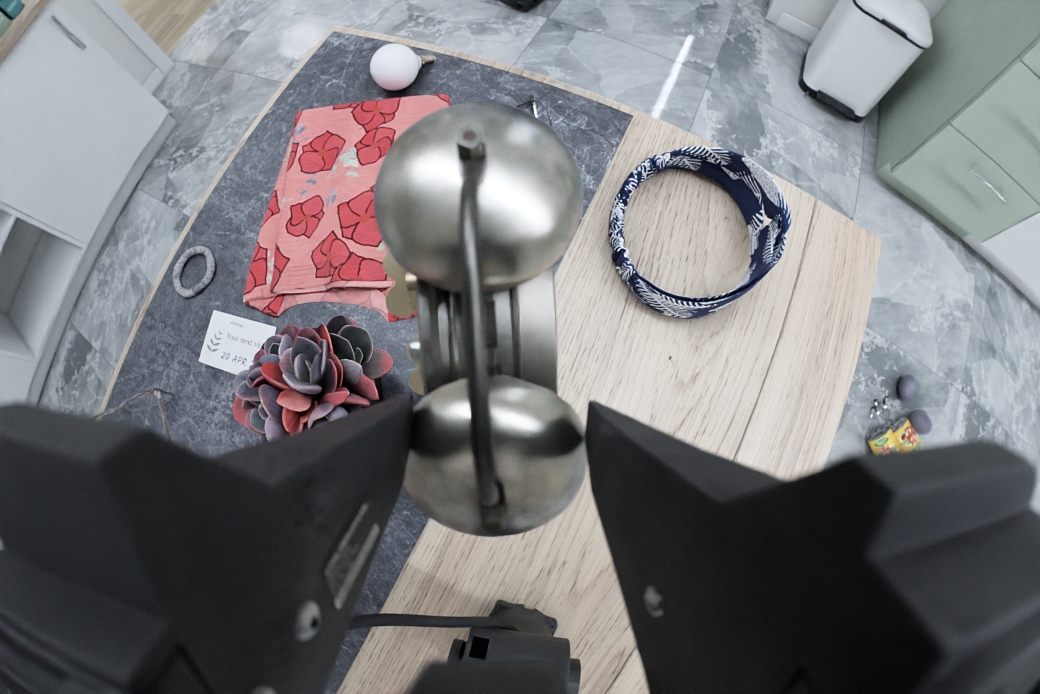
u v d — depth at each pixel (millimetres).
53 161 962
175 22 1601
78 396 1229
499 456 97
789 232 380
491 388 100
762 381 356
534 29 1341
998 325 1000
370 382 284
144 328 417
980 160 750
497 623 248
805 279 370
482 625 240
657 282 381
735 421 352
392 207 92
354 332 296
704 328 370
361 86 451
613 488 81
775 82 1236
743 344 364
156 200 1349
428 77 445
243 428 385
